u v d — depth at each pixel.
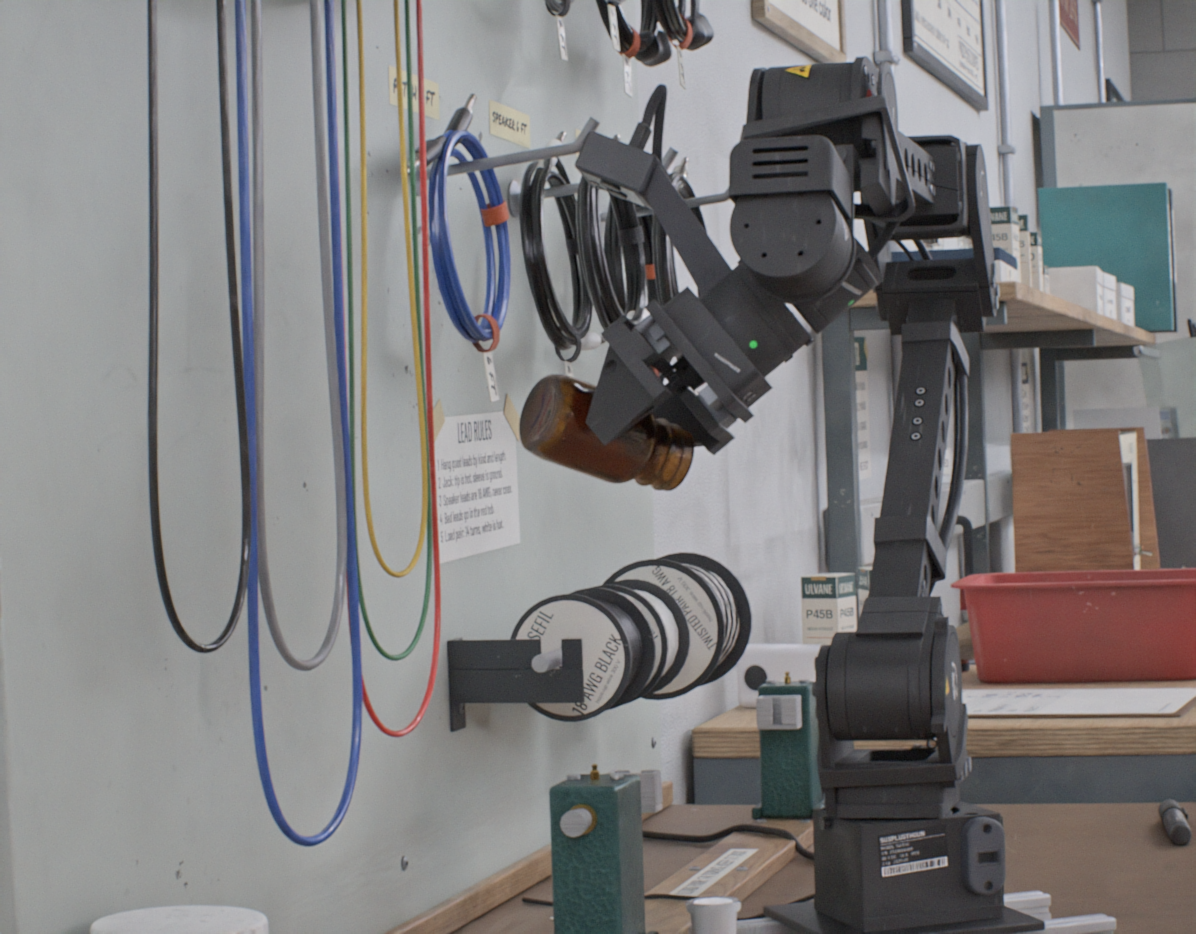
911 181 1.678
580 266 2.035
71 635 1.282
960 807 1.660
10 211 1.234
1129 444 3.802
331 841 1.602
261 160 1.408
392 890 1.700
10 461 1.228
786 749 2.159
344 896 1.619
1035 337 4.319
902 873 1.609
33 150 1.257
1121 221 5.196
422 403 1.610
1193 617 2.757
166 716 1.384
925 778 1.606
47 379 1.266
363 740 1.660
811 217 1.353
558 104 2.119
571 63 2.158
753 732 2.516
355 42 1.682
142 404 1.368
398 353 1.744
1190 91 8.596
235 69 1.496
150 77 1.281
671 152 1.956
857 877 1.609
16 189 1.240
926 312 1.844
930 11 4.199
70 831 1.272
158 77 1.396
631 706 2.276
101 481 1.320
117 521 1.336
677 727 2.524
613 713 2.220
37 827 1.240
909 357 1.814
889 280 1.860
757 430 2.903
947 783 1.608
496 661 1.809
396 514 1.731
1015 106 5.391
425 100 1.808
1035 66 5.801
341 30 1.659
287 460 1.556
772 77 1.439
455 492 1.845
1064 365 5.652
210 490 1.448
